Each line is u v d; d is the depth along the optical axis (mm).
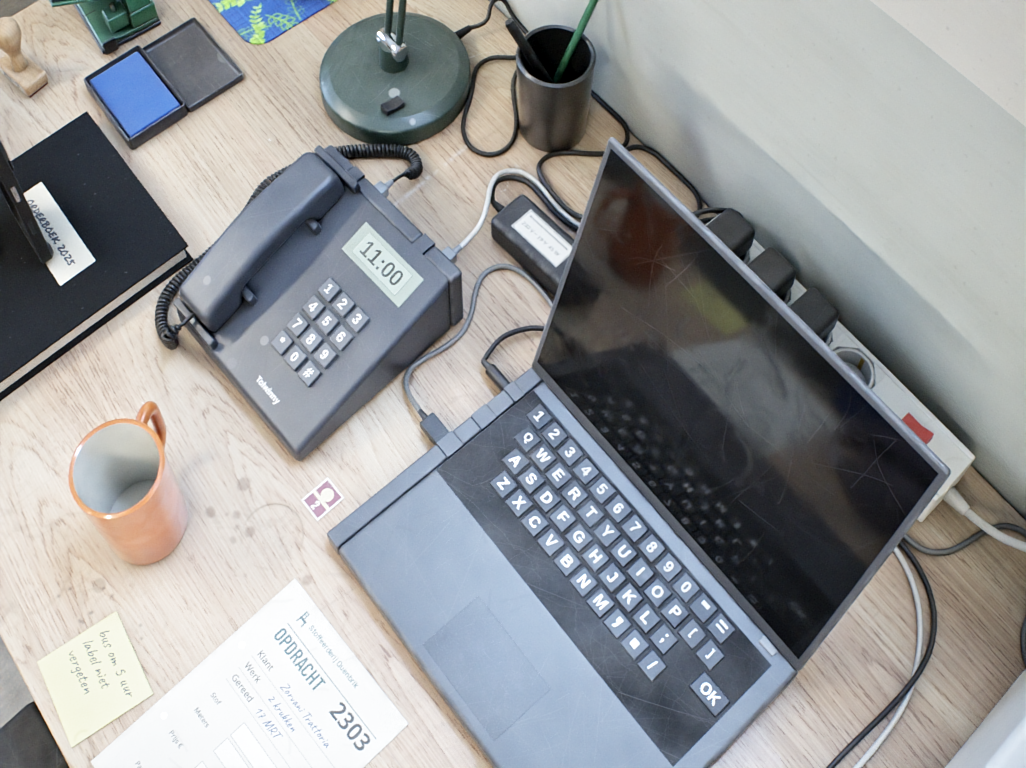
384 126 1114
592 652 857
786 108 926
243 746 841
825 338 981
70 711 852
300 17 1222
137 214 1064
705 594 878
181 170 1119
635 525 907
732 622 868
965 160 790
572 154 1121
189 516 935
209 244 1073
